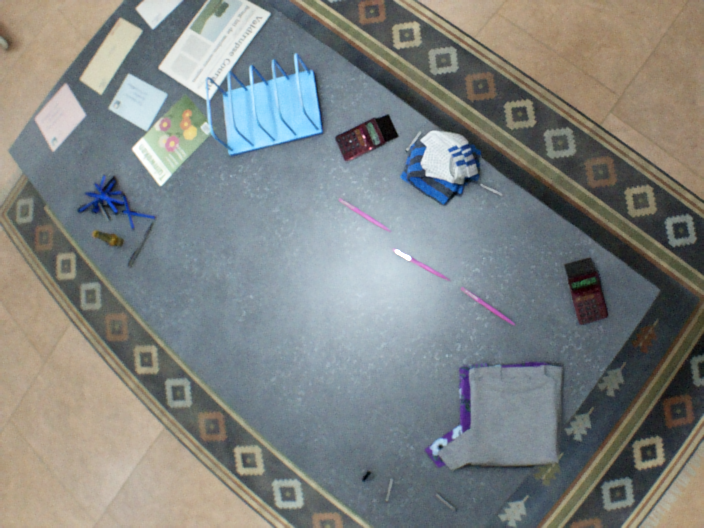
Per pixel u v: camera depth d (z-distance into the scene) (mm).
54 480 1932
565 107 2363
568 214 2249
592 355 1371
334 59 1576
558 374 1346
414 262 1424
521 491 1975
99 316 2131
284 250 1439
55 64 2447
